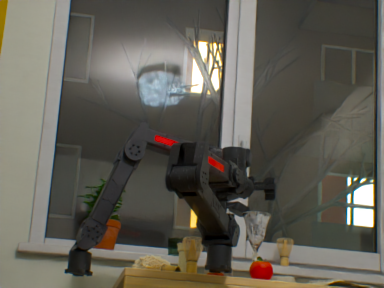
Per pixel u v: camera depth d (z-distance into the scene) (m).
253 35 3.486
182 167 2.179
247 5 3.517
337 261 3.292
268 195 2.559
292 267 3.128
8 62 3.199
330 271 3.145
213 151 2.720
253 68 3.450
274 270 3.114
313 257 3.282
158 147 2.675
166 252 3.225
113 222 3.065
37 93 3.184
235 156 2.471
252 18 3.505
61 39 3.382
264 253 3.258
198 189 2.168
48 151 3.257
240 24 3.490
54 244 3.170
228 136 3.381
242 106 3.399
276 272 3.113
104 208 2.571
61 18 3.404
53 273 3.024
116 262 3.066
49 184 3.225
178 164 2.219
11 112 3.151
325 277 3.136
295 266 3.285
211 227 2.331
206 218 2.293
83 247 2.510
